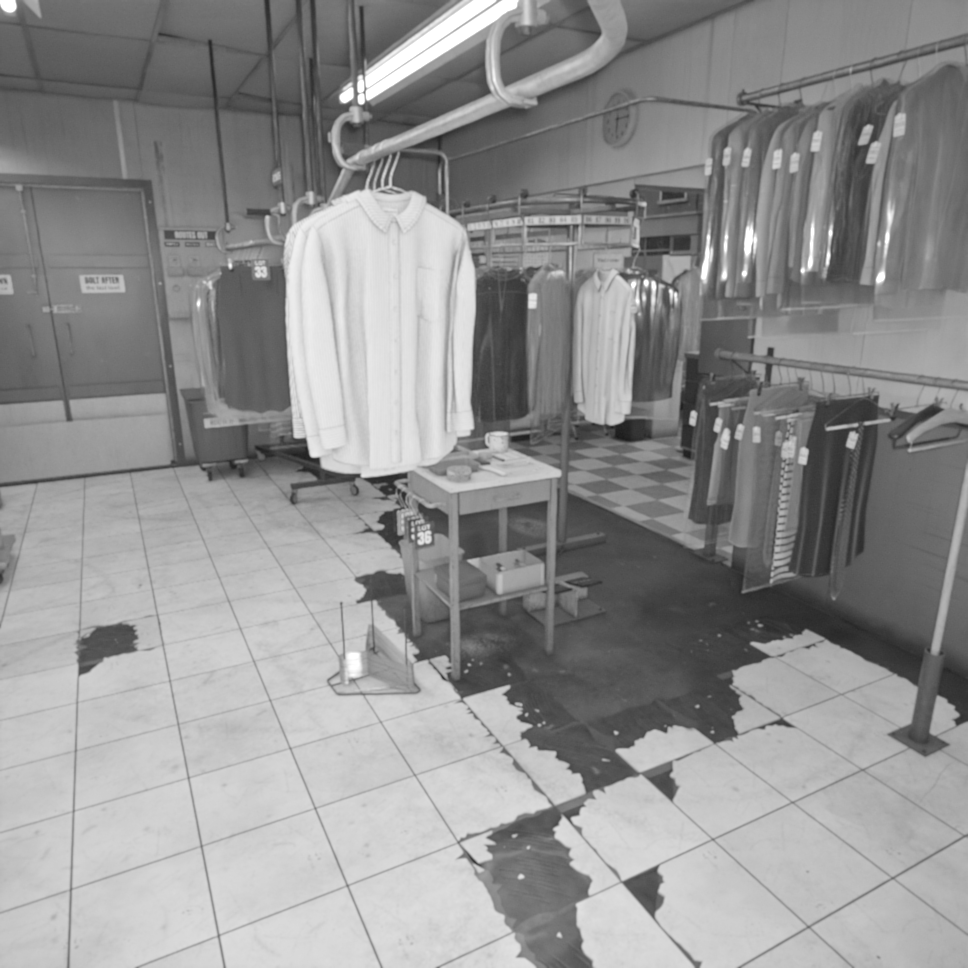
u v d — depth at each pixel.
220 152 4.152
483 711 2.717
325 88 4.973
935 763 2.423
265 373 3.799
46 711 2.726
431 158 6.472
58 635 3.297
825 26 3.104
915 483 3.018
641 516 4.873
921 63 2.778
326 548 4.326
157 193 5.568
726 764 2.421
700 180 7.880
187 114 5.530
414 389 2.118
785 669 2.997
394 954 1.751
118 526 4.711
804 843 2.087
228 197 5.801
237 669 3.009
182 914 1.862
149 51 4.155
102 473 5.907
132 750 2.501
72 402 5.723
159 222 5.623
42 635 3.297
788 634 3.298
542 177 5.144
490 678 2.949
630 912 1.864
